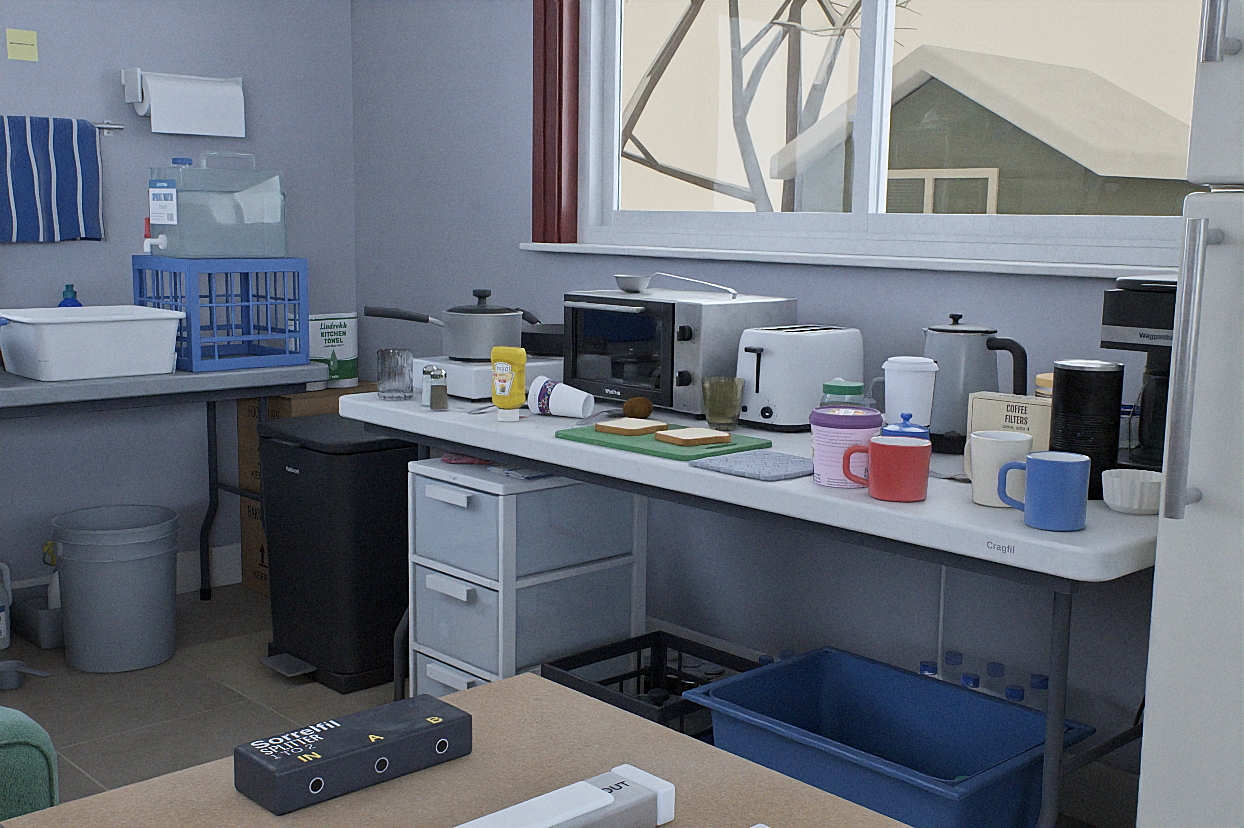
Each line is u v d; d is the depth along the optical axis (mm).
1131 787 2574
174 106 3788
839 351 2666
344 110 4296
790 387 2598
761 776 726
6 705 3183
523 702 829
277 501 3382
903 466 1987
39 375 3196
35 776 1478
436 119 3997
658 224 3509
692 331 2717
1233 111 1535
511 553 2717
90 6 3731
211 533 4164
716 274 3241
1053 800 1972
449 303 4036
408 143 4111
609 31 3575
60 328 3180
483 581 2757
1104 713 2615
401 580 3333
